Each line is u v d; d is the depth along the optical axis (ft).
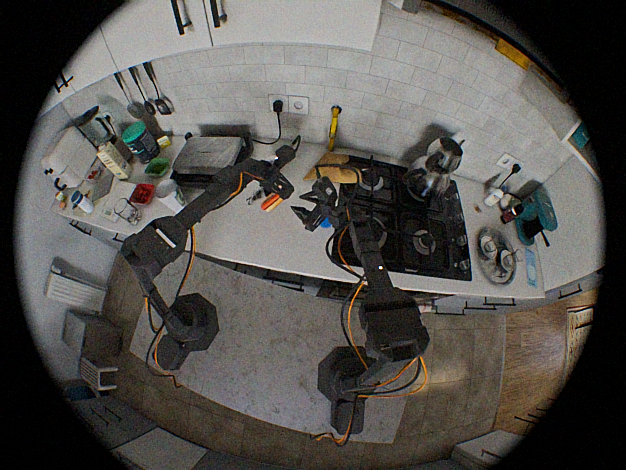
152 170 2.745
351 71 1.952
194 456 2.528
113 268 4.839
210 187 1.455
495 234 2.540
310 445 3.453
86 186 2.714
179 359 1.852
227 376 1.867
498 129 1.990
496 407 3.491
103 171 2.856
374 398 1.813
